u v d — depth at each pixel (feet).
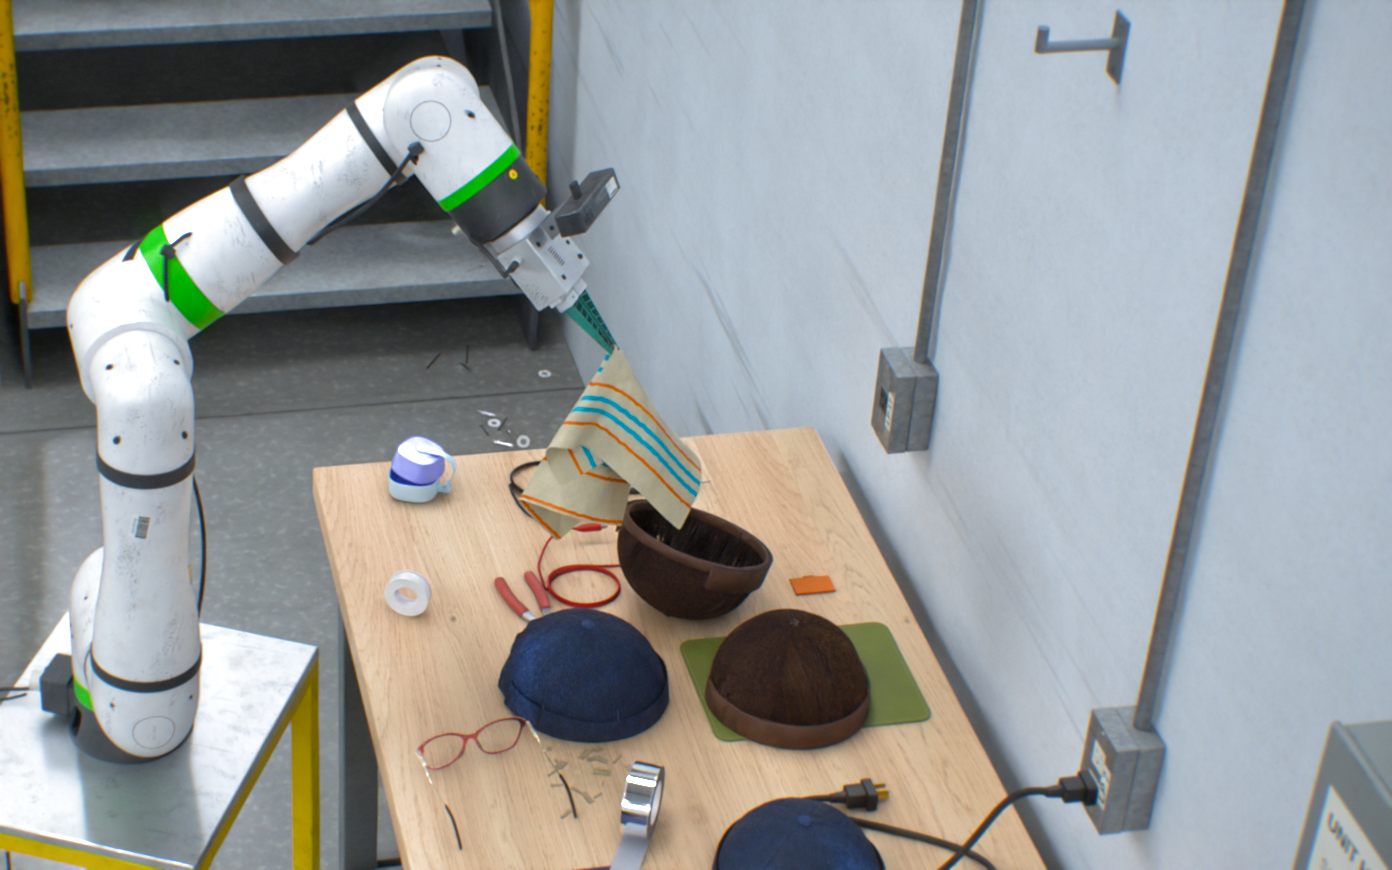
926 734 10.519
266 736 11.148
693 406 14.989
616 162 16.336
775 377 13.348
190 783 10.886
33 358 17.780
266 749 11.181
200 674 10.325
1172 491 8.885
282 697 11.361
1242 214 8.063
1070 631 9.851
